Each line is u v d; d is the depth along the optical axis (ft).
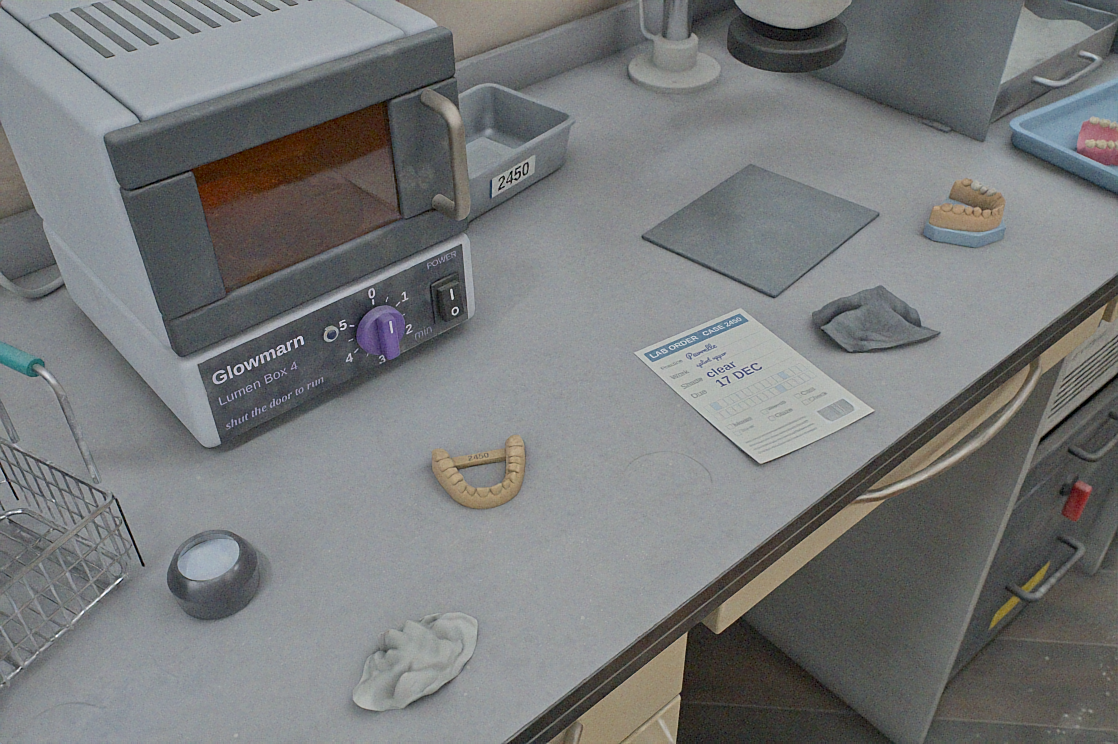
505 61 3.707
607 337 2.692
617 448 2.379
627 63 3.977
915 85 3.550
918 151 3.416
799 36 2.627
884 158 3.385
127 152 1.875
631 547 2.155
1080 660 5.383
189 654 1.974
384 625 2.016
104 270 2.305
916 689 4.738
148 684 1.927
